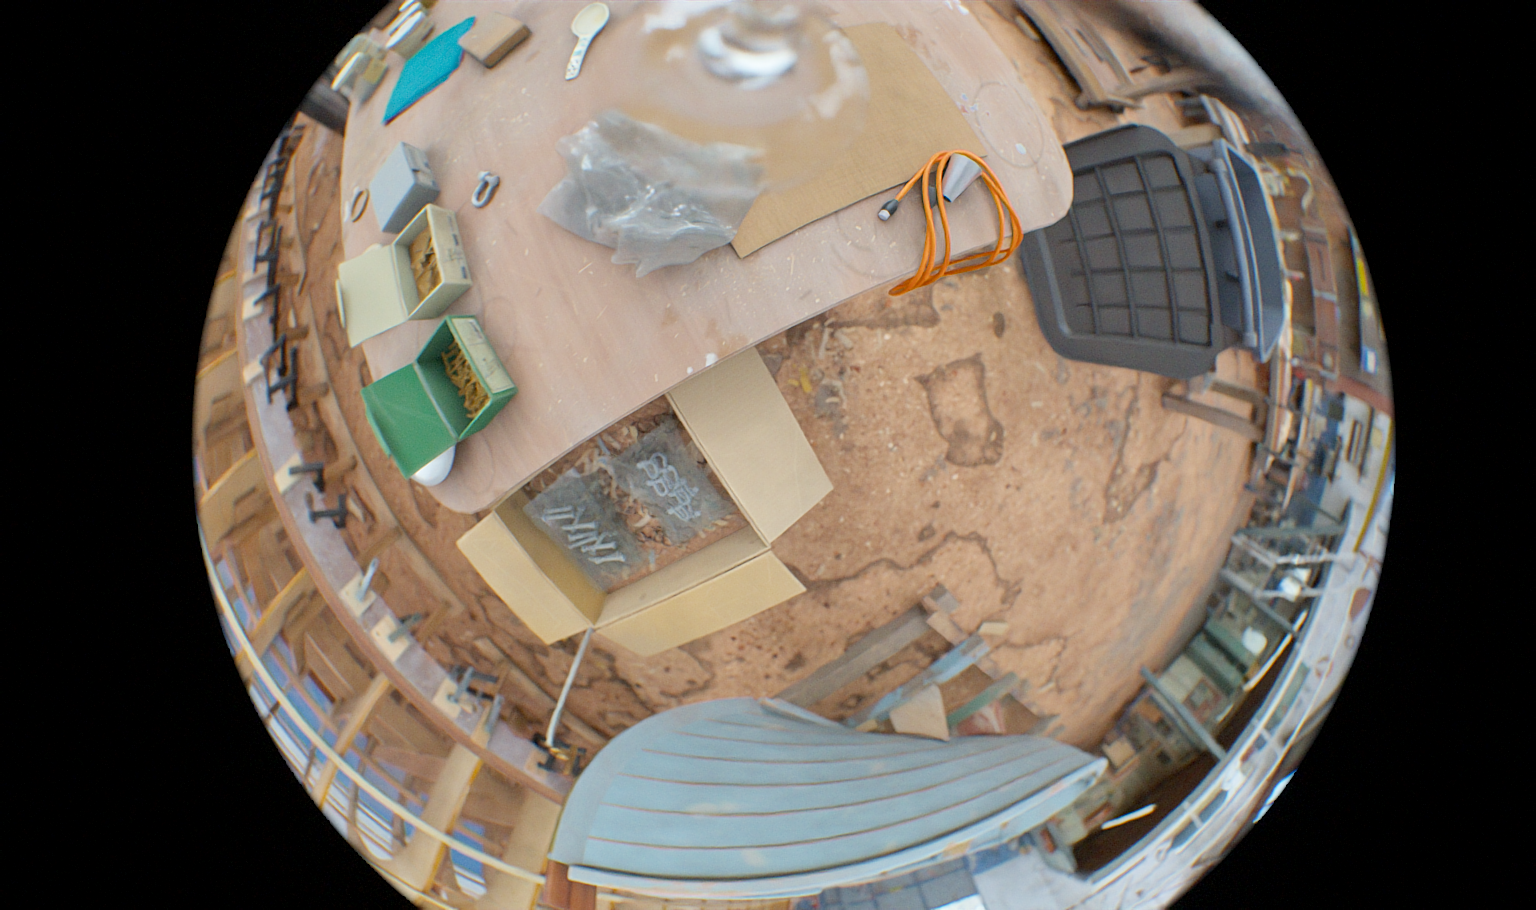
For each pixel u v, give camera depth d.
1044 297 0.941
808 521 1.239
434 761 0.568
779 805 0.512
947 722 1.497
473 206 0.223
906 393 1.150
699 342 0.306
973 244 0.309
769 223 0.279
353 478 0.874
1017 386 1.202
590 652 1.312
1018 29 0.682
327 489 0.851
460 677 1.310
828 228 0.290
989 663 1.421
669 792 0.465
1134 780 3.118
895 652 1.416
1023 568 1.498
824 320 1.049
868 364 1.106
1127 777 3.338
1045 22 0.527
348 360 0.744
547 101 0.200
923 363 1.128
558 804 0.702
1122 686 2.828
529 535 0.455
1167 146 0.294
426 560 1.044
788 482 0.482
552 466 0.482
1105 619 1.913
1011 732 2.248
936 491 1.278
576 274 0.270
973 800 0.566
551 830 0.602
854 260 0.302
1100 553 1.613
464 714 0.600
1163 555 1.871
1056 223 0.761
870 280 0.309
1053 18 0.475
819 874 0.317
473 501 0.314
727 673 1.418
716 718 0.799
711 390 0.423
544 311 0.275
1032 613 1.640
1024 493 1.354
